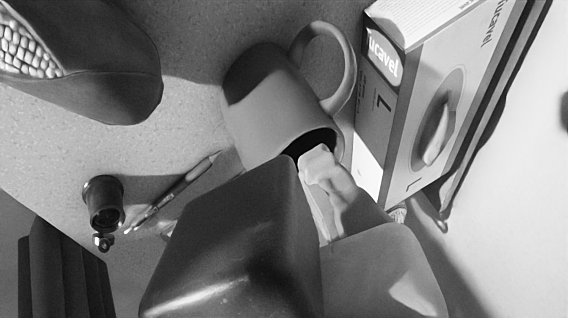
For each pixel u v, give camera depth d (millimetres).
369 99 351
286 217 55
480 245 558
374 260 67
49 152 275
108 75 189
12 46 163
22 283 1124
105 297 1213
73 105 195
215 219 67
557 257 418
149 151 316
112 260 410
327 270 72
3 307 1779
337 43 315
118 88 197
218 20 255
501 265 527
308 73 327
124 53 194
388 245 68
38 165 279
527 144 393
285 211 56
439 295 57
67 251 1151
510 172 435
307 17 283
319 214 123
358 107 383
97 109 202
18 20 161
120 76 194
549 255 429
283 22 277
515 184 435
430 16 272
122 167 317
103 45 185
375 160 394
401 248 66
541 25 324
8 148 259
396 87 298
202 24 252
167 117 298
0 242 1463
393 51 282
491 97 378
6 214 1374
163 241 424
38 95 186
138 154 314
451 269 682
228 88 286
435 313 55
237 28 265
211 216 70
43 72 175
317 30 266
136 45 200
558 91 334
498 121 420
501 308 573
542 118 362
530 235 446
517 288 513
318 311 56
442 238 666
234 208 66
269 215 57
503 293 551
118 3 220
